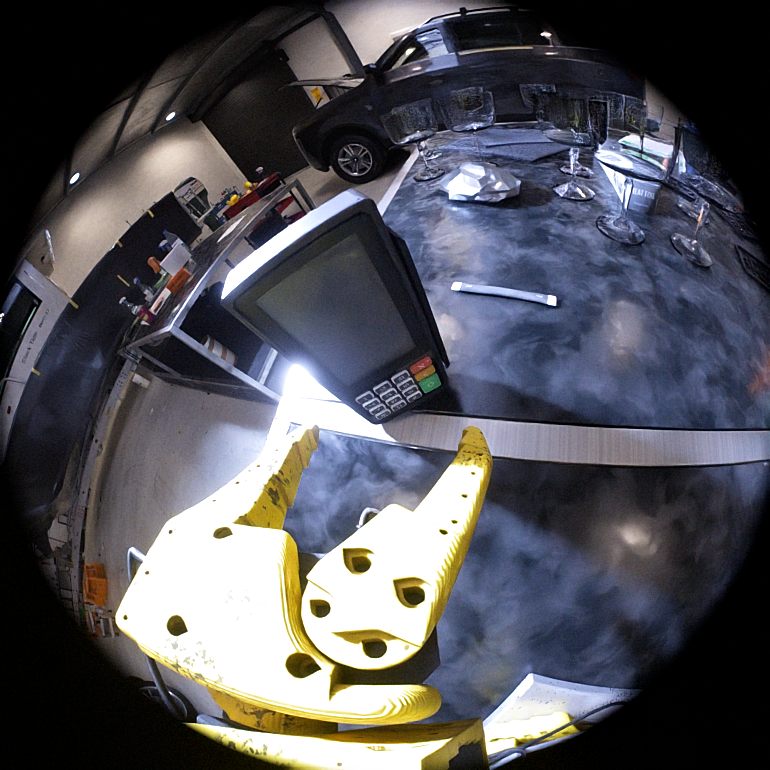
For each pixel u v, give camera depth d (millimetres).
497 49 919
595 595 99
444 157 505
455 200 363
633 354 160
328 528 196
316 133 2254
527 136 438
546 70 934
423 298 133
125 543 1598
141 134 2661
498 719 61
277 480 73
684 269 157
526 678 82
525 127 517
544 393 182
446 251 302
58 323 1365
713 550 59
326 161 2767
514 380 197
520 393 190
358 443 224
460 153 492
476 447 82
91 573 1376
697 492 90
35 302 1421
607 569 105
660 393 137
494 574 137
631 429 140
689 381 125
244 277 88
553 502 145
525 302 225
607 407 155
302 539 198
